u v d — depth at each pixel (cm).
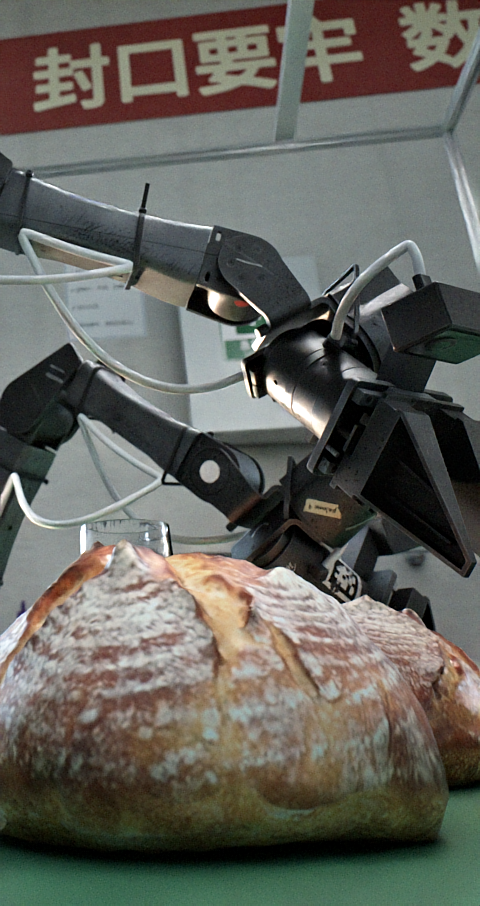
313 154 259.8
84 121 278.6
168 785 32.9
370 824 34.7
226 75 276.9
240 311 73.9
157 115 274.8
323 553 86.2
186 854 35.2
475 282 234.8
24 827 36.0
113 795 33.1
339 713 35.7
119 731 33.9
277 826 33.1
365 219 248.1
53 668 37.3
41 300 254.5
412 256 64.5
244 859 33.9
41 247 77.2
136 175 267.1
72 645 37.7
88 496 228.0
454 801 53.6
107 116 277.9
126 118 276.4
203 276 72.8
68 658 37.2
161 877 30.5
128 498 93.7
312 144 175.6
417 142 255.7
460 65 263.9
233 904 26.2
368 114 262.5
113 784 33.1
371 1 279.6
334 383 66.2
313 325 73.4
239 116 269.9
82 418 103.5
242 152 177.7
